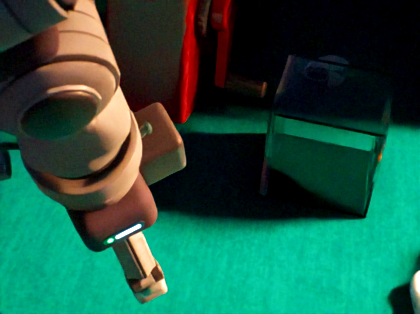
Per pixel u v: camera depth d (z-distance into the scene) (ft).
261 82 2.028
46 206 1.782
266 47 2.359
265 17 2.319
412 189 1.902
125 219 1.013
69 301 1.576
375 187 1.900
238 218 1.791
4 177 0.965
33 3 0.592
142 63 1.960
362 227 1.790
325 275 1.672
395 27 2.505
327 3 2.598
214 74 2.197
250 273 1.664
